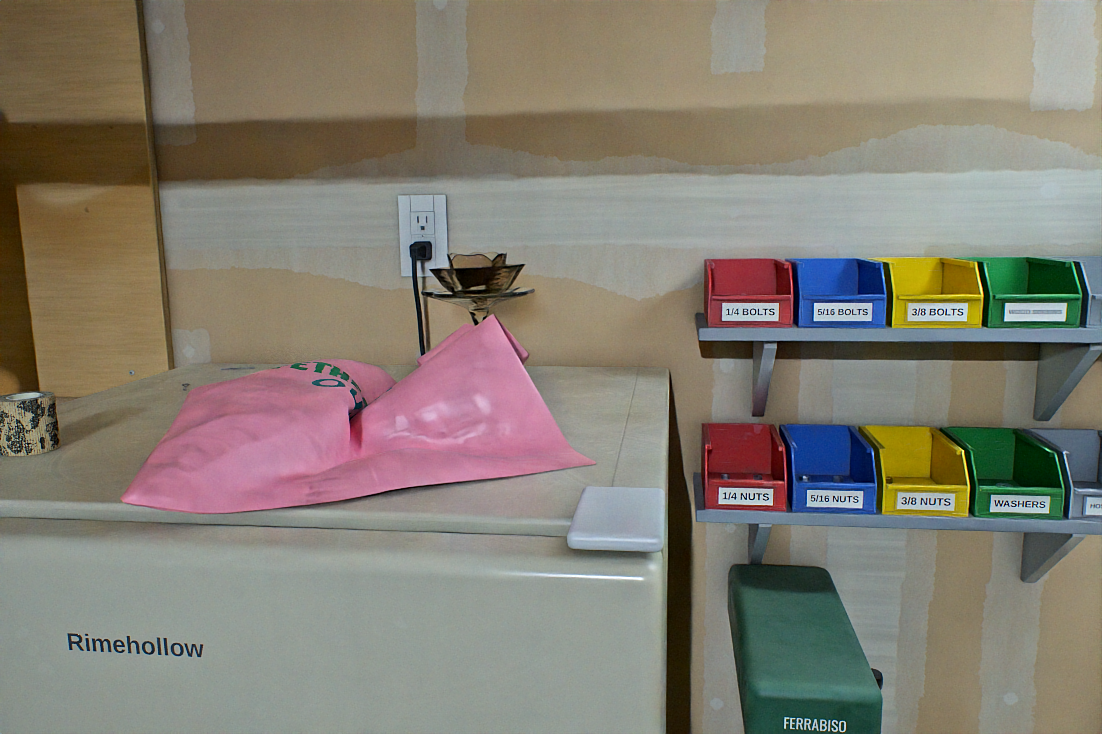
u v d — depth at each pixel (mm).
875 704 916
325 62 1249
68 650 603
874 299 1041
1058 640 1253
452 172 1252
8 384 1383
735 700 1333
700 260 1228
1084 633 1246
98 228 1318
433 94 1237
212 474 645
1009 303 1025
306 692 584
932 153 1164
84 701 608
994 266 1165
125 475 731
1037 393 1192
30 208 1327
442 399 785
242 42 1260
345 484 662
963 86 1145
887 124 1165
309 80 1257
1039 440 1147
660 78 1193
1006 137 1149
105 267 1328
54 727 615
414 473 680
